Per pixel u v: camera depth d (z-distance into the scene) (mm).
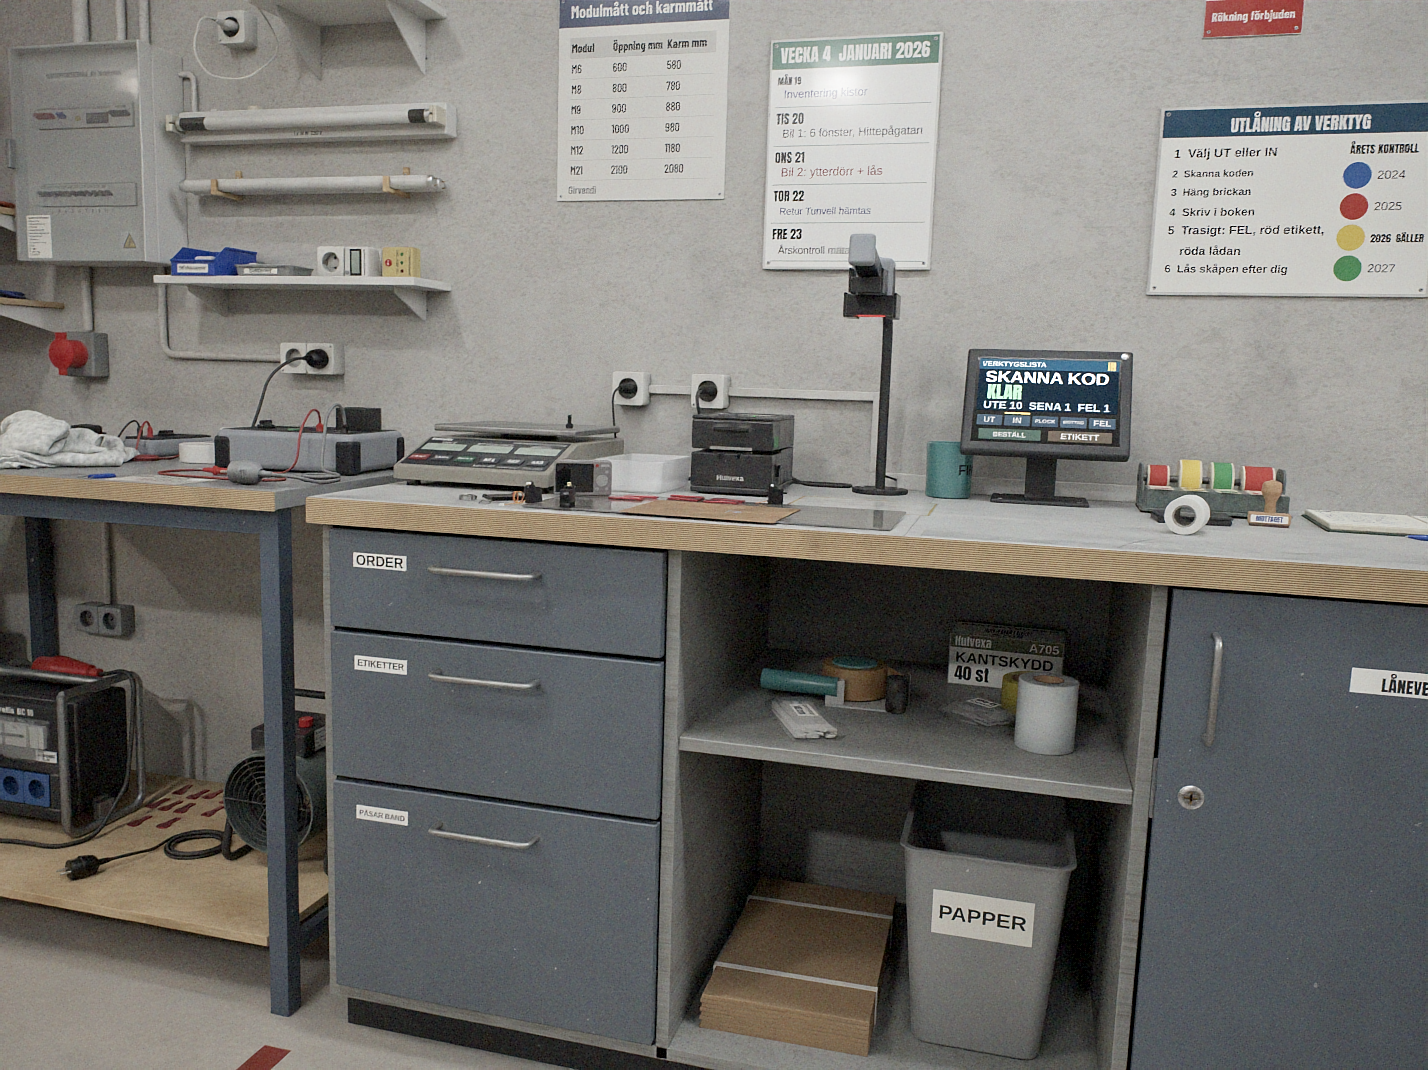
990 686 1961
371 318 2376
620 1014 1697
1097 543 1464
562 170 2219
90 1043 1837
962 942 1681
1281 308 1911
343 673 1755
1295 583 1360
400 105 2250
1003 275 2025
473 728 1705
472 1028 1850
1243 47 1878
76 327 2582
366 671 1743
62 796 2243
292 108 2316
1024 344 2029
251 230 2428
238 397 2488
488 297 2299
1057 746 1609
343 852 1796
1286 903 1419
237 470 1842
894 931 2082
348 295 2384
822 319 2121
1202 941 1452
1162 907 1461
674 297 2193
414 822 1754
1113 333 1987
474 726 1704
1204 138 1905
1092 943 1913
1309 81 1858
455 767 1722
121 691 2400
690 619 1664
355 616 1736
